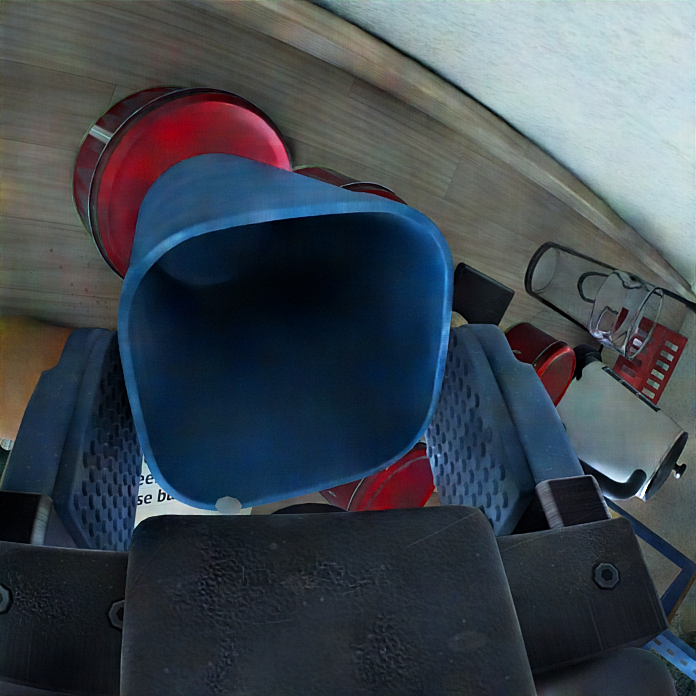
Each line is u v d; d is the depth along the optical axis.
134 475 0.115
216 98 0.233
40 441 0.080
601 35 0.151
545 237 0.592
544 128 0.344
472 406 0.105
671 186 0.309
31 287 0.283
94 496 0.084
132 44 0.250
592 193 0.499
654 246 0.676
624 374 0.935
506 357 0.106
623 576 0.064
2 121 0.226
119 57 0.249
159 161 0.232
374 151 0.391
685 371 1.199
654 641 0.801
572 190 0.472
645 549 1.232
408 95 0.347
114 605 0.056
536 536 0.069
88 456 0.083
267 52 0.301
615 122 0.245
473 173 0.468
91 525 0.082
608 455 0.707
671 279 0.829
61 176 0.264
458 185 0.464
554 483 0.082
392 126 0.389
